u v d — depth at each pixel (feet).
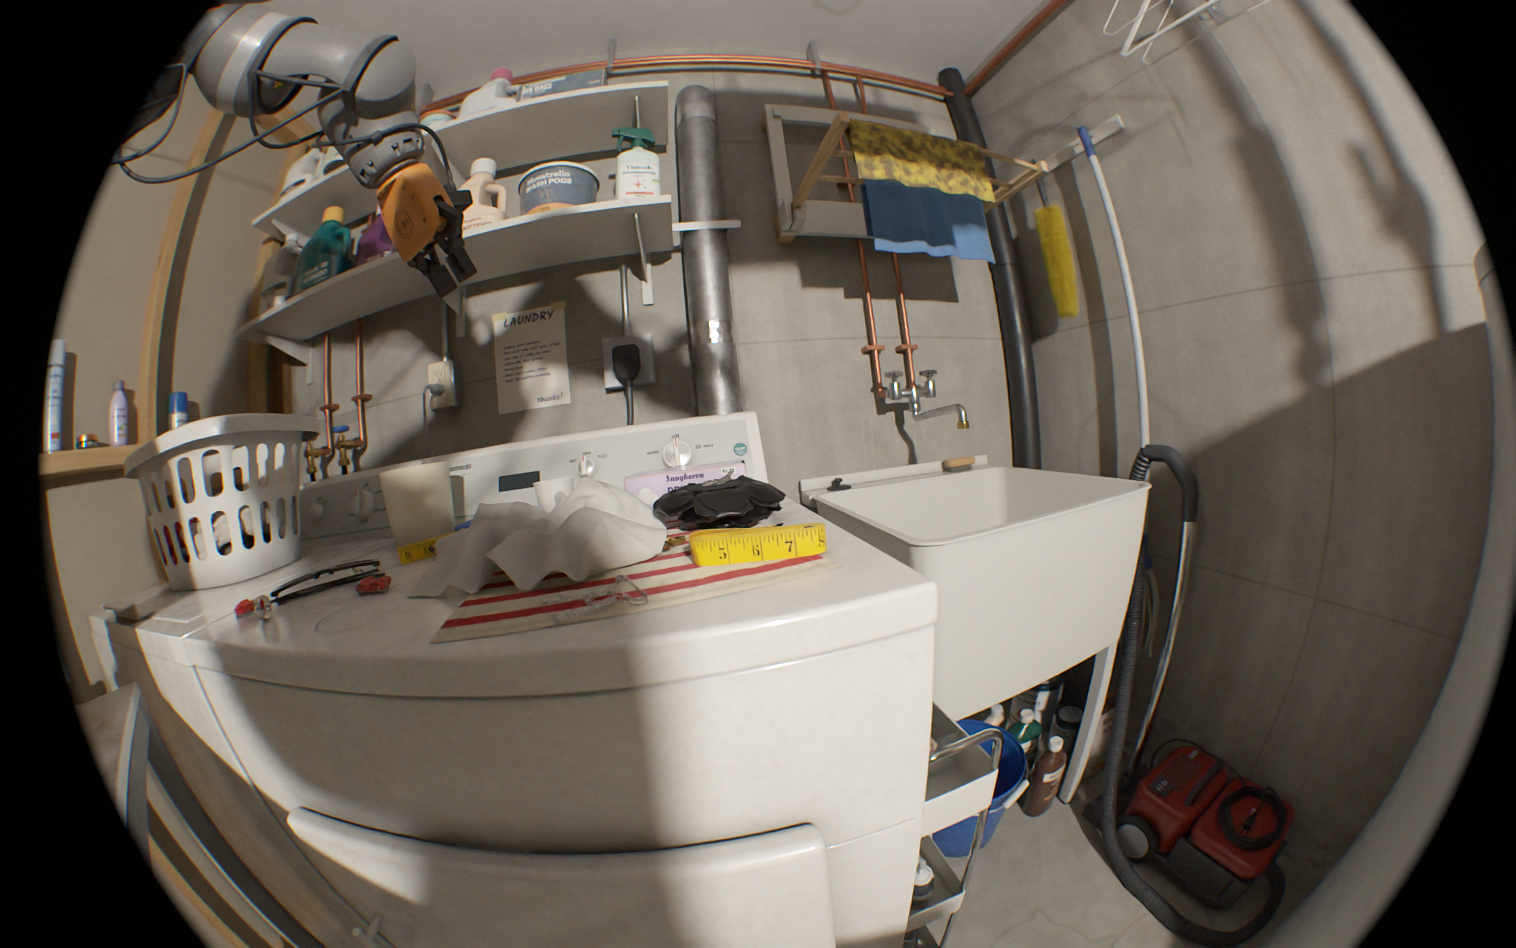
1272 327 1.396
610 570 1.059
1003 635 1.849
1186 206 1.736
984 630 1.808
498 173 2.610
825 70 2.966
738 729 0.727
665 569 1.034
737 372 3.009
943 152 1.990
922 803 0.863
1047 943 1.275
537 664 0.620
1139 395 2.454
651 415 3.168
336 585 0.955
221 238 1.033
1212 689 1.945
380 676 0.543
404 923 0.464
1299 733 1.075
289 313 1.663
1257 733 1.436
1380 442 0.735
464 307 2.689
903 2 2.246
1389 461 0.676
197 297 0.952
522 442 2.285
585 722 0.660
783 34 2.755
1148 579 2.501
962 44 2.736
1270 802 0.987
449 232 1.148
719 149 3.033
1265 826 0.876
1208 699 1.963
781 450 3.420
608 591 0.882
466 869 0.530
